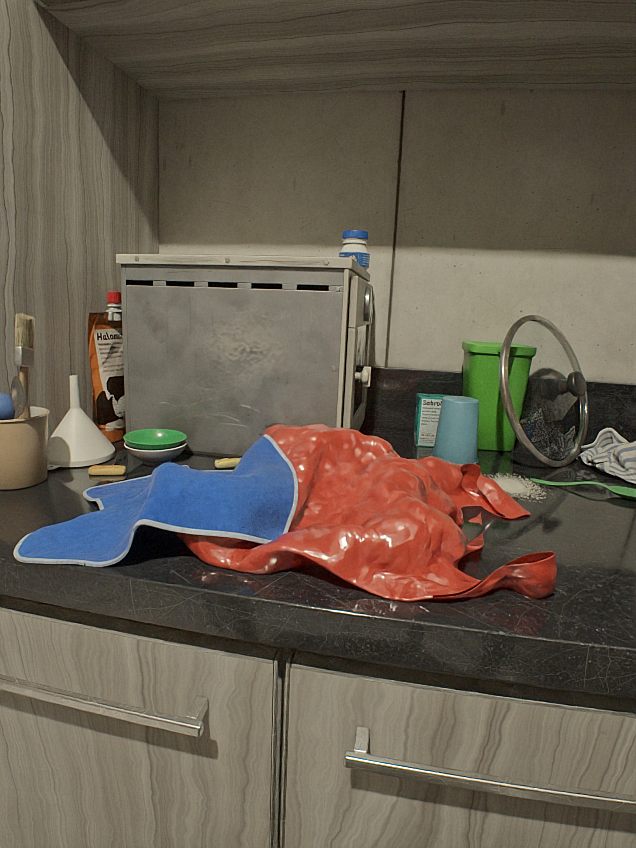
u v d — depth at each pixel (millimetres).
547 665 344
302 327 669
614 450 707
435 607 375
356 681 399
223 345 695
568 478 693
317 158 899
